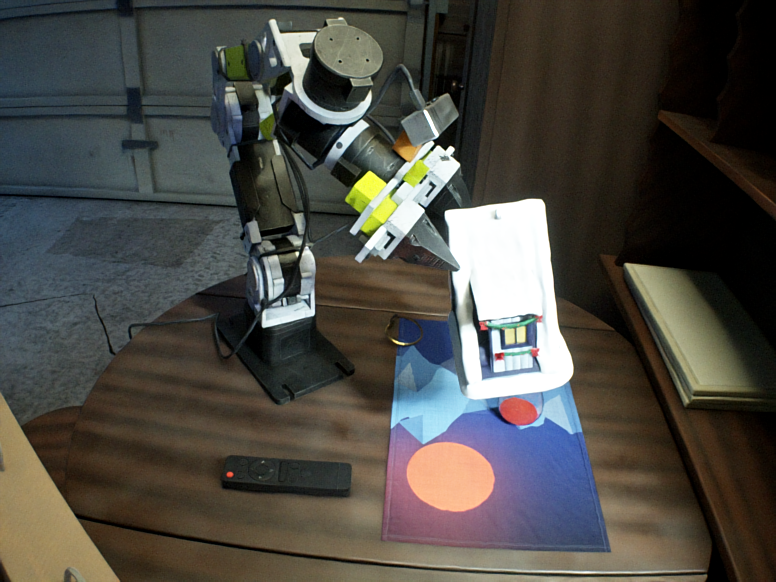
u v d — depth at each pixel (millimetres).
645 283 964
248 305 815
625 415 770
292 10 2426
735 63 702
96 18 2473
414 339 893
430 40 2376
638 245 1056
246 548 576
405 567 571
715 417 733
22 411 1637
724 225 1015
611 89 996
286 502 626
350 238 2720
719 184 973
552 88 1008
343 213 2916
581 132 1047
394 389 794
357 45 464
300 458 682
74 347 1921
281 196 753
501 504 636
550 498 645
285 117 524
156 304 2176
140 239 2615
